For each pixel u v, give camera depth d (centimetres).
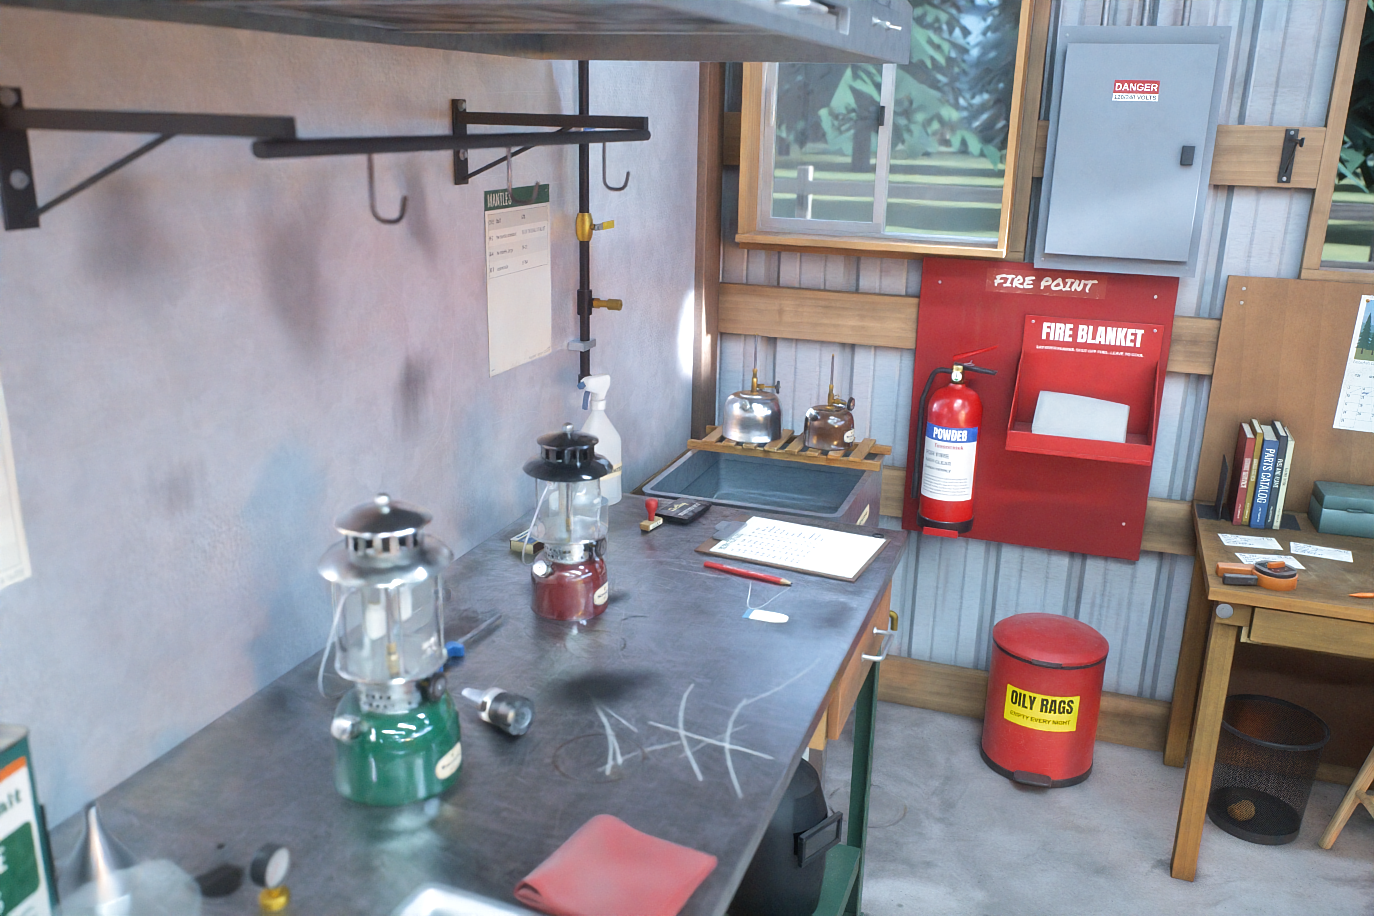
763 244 325.3
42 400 124.8
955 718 342.4
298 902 121.2
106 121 111.3
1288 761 297.7
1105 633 326.8
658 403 304.8
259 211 153.1
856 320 322.4
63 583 130.3
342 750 137.7
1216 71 268.7
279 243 157.6
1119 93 273.8
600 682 168.8
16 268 119.9
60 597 130.1
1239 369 292.2
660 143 284.4
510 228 217.7
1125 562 319.6
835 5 149.2
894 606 345.8
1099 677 303.5
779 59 205.1
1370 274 278.0
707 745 152.9
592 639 182.4
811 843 217.2
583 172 238.1
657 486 272.7
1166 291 292.8
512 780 144.0
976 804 300.0
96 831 121.0
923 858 277.8
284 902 120.4
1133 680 327.8
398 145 122.9
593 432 237.3
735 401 294.8
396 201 182.2
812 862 221.1
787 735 155.9
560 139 158.4
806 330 327.9
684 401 324.4
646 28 159.9
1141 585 319.9
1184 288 295.9
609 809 138.5
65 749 133.3
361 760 136.5
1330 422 288.5
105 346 131.9
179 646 148.7
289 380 163.0
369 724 136.5
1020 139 295.5
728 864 129.0
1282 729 313.2
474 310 209.1
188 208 141.3
